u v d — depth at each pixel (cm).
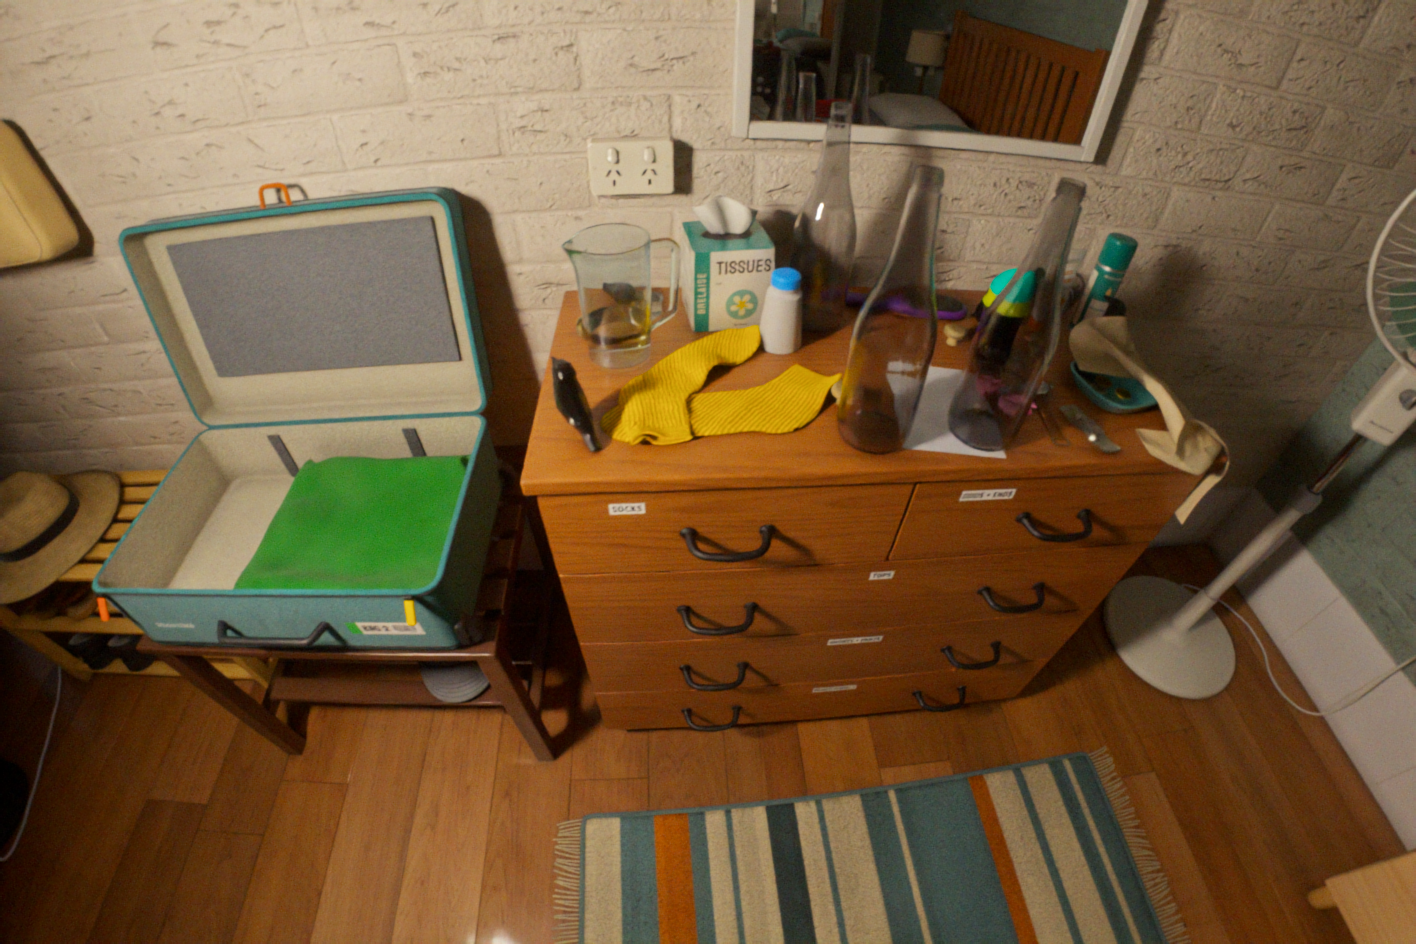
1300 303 103.1
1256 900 95.6
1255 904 95.1
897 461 67.4
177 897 94.1
